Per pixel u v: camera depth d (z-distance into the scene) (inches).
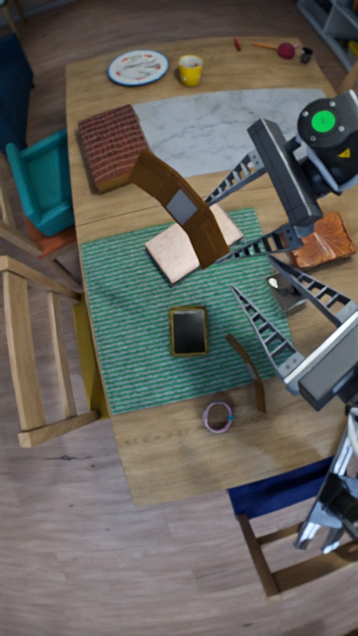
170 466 29.50
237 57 37.19
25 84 61.23
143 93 35.65
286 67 37.18
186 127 34.80
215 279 32.01
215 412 30.35
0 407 58.02
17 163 36.82
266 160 13.03
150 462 29.51
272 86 36.37
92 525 55.06
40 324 60.67
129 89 35.76
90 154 31.72
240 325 31.42
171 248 31.22
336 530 27.45
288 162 12.52
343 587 53.02
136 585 53.04
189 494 29.11
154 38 73.31
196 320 30.82
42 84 70.12
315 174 13.55
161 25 74.57
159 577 53.54
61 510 55.31
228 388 30.54
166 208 19.97
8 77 53.23
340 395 12.67
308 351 31.35
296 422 30.32
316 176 13.56
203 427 30.12
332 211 33.66
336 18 65.41
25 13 74.96
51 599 51.34
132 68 36.17
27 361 27.12
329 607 52.07
